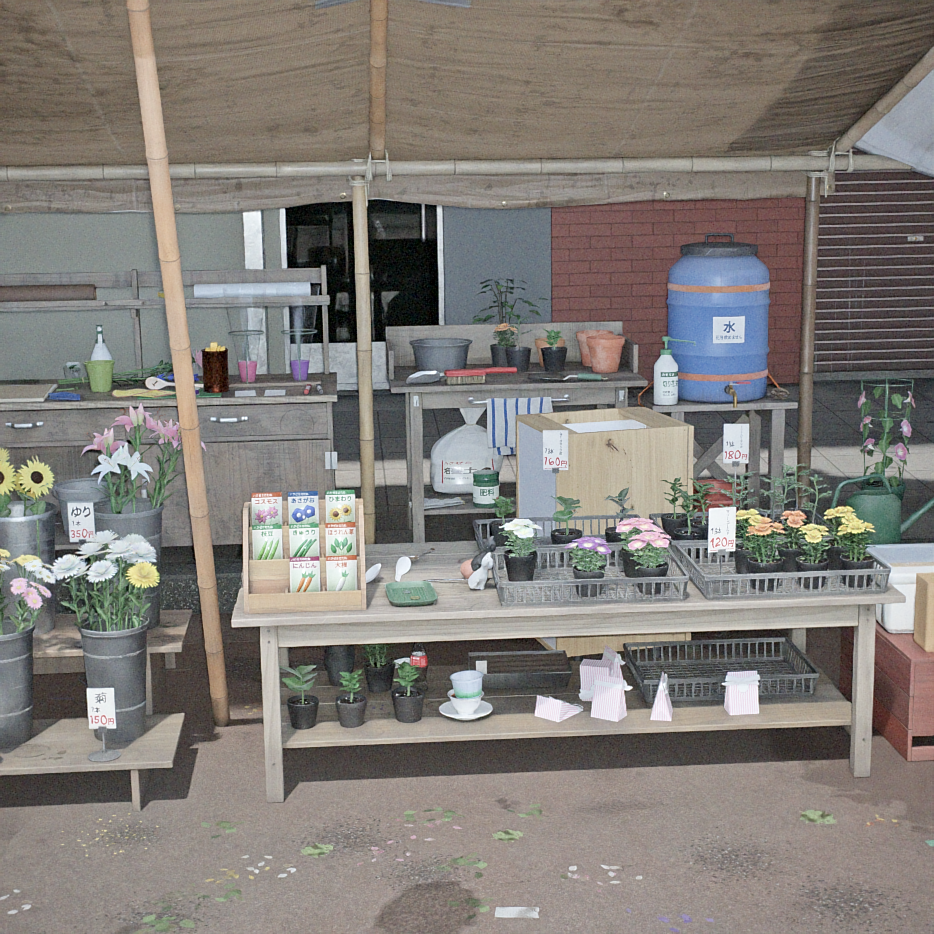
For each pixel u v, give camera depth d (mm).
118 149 5855
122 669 4414
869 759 4500
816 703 4653
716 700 4689
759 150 6280
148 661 4644
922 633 4638
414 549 4939
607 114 5594
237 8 4594
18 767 4302
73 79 5057
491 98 5472
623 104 5505
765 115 5771
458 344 6350
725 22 4806
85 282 6482
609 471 5162
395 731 4483
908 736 4600
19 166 5999
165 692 5004
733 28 4853
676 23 4810
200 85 5176
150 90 3476
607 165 6149
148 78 3457
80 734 4529
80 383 6436
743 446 4963
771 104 5632
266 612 4306
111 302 6388
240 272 6520
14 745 4451
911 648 4648
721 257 6295
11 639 4376
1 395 6095
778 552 4610
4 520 4639
